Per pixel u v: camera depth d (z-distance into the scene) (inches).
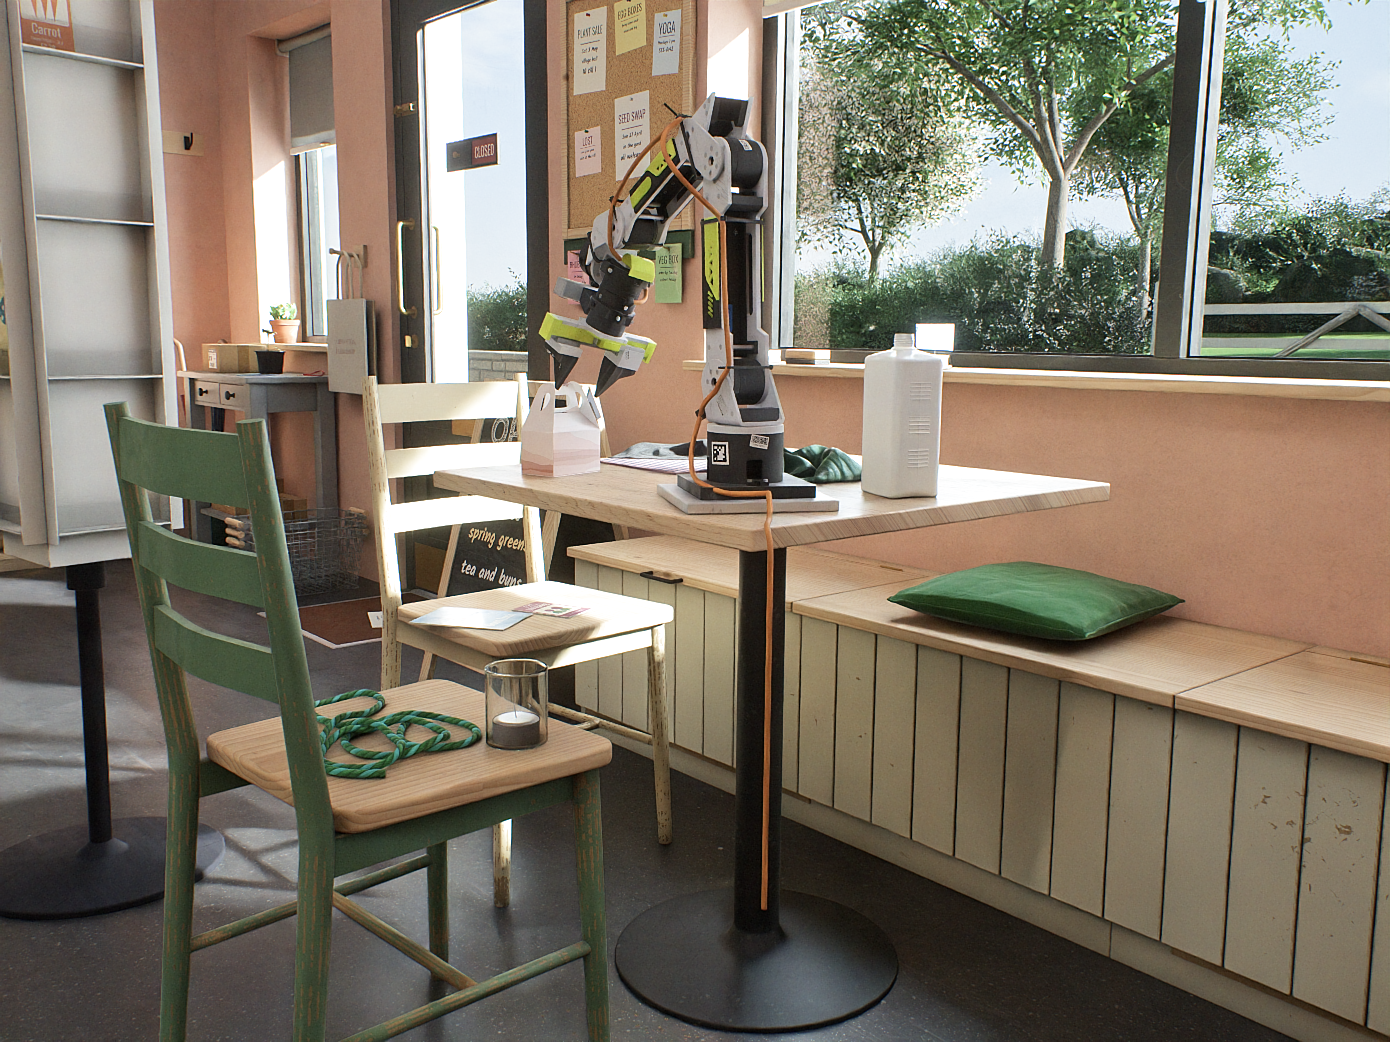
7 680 132.39
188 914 60.22
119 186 79.89
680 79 122.38
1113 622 79.74
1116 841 73.75
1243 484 83.74
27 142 74.48
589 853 60.06
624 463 76.21
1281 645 80.44
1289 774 65.61
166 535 52.89
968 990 71.94
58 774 105.05
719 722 100.50
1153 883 72.17
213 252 216.33
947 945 77.11
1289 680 72.32
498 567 124.43
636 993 70.88
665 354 128.85
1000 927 79.54
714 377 59.54
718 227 58.52
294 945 76.39
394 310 174.03
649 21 125.18
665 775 90.75
